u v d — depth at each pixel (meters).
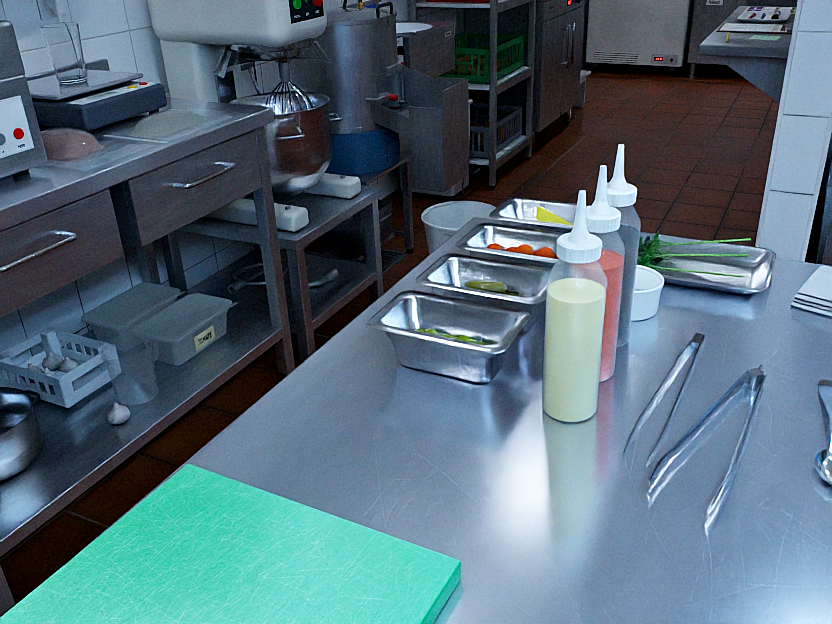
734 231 3.465
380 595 0.619
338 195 2.640
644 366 0.943
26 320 2.241
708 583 0.644
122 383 2.143
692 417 0.848
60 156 1.720
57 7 2.105
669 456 0.765
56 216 1.579
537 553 0.680
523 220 1.206
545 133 5.019
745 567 0.658
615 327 0.889
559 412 0.843
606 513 0.721
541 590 0.643
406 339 0.923
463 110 2.870
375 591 0.623
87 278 2.409
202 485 0.746
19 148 1.576
